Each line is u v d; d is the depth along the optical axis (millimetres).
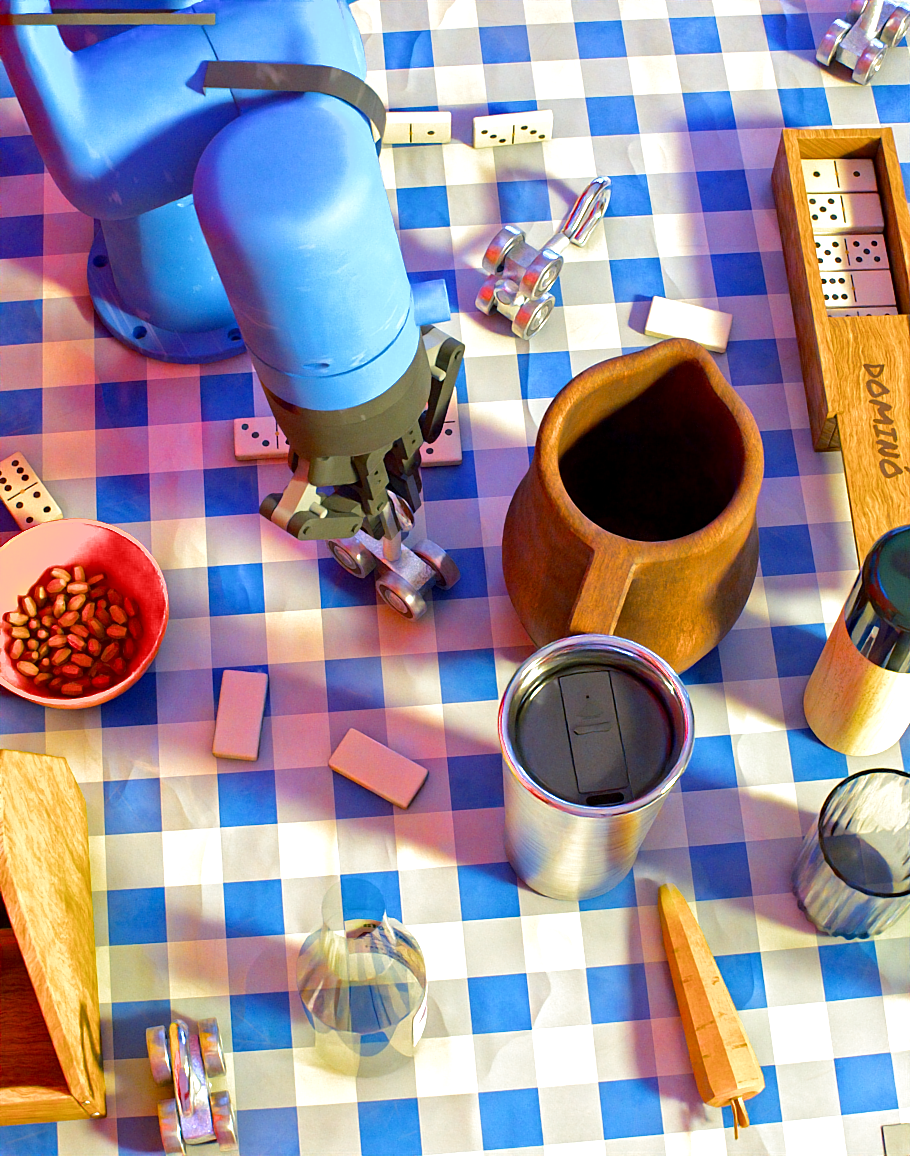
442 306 926
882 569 988
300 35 859
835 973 1088
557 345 1237
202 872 1103
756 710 1147
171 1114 1022
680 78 1319
